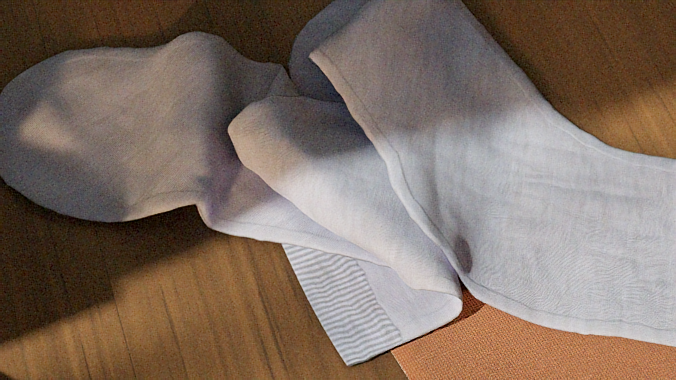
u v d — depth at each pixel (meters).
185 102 0.579
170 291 0.553
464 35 0.623
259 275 0.558
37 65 0.609
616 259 0.564
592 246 0.567
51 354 0.536
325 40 0.604
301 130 0.574
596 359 0.542
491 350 0.543
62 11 0.629
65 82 0.604
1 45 0.617
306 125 0.578
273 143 0.566
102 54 0.614
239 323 0.546
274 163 0.564
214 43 0.600
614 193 0.581
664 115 0.609
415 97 0.591
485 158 0.588
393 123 0.579
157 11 0.631
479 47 0.621
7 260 0.558
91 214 0.567
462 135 0.590
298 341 0.543
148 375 0.533
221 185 0.574
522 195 0.579
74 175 0.578
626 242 0.569
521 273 0.556
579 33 0.632
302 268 0.557
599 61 0.624
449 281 0.540
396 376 0.536
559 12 0.639
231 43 0.622
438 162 0.576
